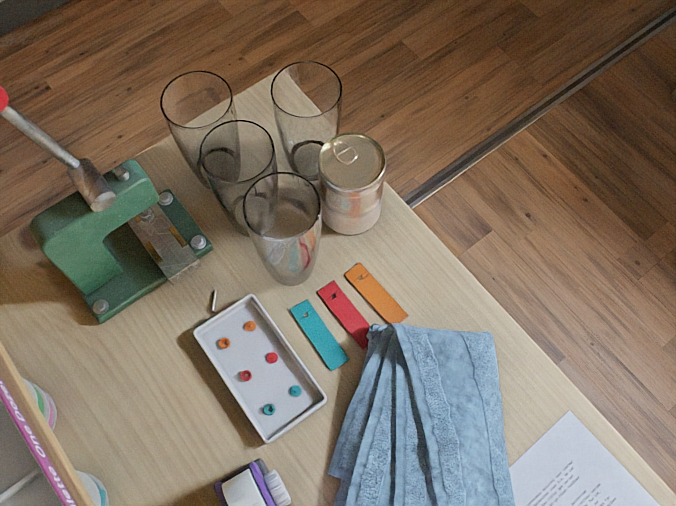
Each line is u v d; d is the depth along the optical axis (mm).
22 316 723
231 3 1956
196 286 739
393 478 630
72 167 595
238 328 714
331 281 743
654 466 1402
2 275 743
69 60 1862
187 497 645
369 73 1846
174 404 683
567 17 1941
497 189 1690
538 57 1875
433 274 747
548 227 1645
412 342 668
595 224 1649
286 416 675
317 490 648
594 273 1592
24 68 1850
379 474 632
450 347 669
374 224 770
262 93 853
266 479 596
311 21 1927
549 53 1882
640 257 1611
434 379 663
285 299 733
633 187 1695
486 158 1730
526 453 663
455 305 731
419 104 1802
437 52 1880
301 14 1938
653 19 1942
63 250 626
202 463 658
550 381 696
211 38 1898
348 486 638
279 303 731
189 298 733
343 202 694
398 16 1937
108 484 649
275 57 1869
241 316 720
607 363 1498
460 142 1750
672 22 1936
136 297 722
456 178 1703
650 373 1488
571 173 1712
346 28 1916
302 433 672
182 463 658
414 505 616
